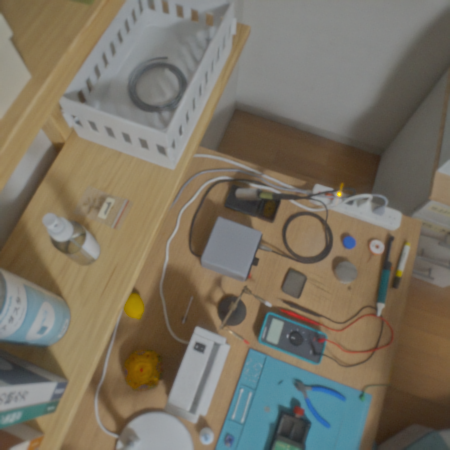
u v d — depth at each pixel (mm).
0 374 329
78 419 833
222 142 1953
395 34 1314
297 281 952
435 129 1253
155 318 916
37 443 406
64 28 215
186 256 972
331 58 1517
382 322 918
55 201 523
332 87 1653
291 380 868
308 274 960
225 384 866
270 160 1920
